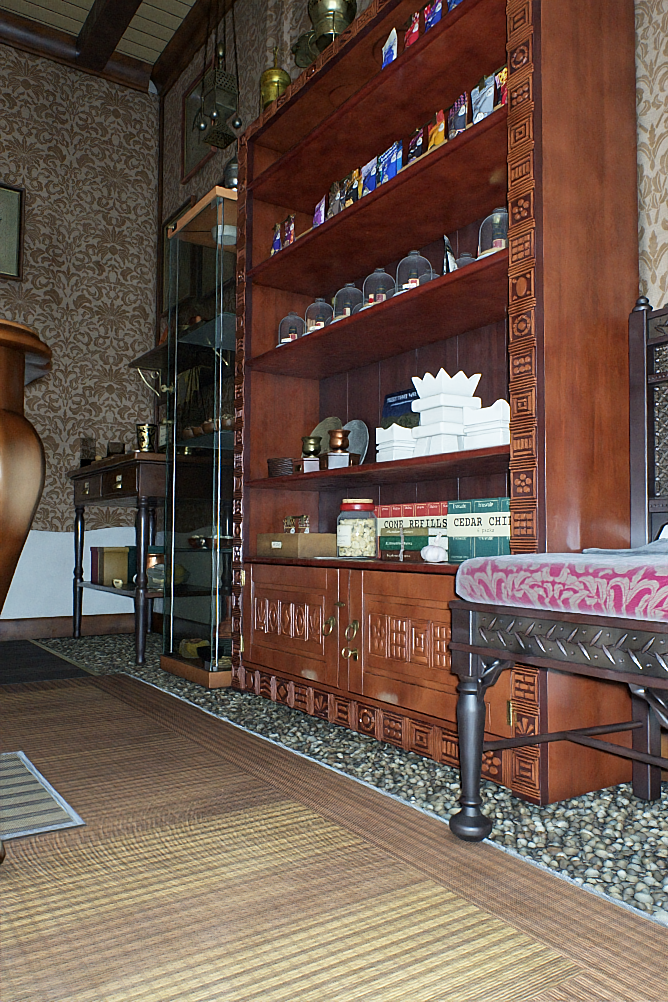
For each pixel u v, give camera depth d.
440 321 1.860
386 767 1.554
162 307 3.827
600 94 1.497
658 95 1.533
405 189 1.768
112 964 0.811
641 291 1.552
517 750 1.365
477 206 1.855
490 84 1.537
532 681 1.337
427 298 1.685
